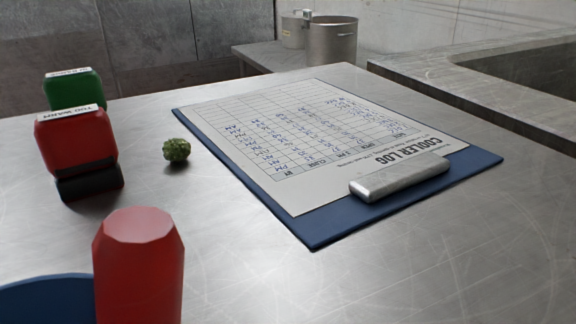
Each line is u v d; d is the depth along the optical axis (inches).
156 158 15.60
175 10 111.08
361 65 74.83
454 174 13.80
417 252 10.64
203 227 11.76
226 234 11.46
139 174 14.54
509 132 17.06
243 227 11.73
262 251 10.80
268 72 74.29
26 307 4.74
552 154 15.26
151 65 114.82
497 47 30.52
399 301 9.21
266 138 16.51
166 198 13.14
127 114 19.74
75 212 12.54
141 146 16.56
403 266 10.19
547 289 9.40
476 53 29.54
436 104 20.08
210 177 14.26
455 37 65.21
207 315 8.97
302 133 16.87
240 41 123.65
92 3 98.46
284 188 13.15
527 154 15.30
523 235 11.14
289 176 13.82
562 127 17.41
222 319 8.86
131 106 20.71
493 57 30.16
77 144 12.14
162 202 12.94
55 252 10.90
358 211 12.04
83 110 12.27
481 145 16.03
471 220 11.79
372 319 8.78
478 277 9.80
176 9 111.08
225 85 23.40
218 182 13.95
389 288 9.56
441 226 11.57
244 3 118.91
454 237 11.13
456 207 12.37
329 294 9.44
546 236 11.07
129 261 2.93
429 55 28.57
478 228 11.45
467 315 8.81
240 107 19.67
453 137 16.37
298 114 18.72
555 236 11.06
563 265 10.07
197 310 9.09
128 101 21.38
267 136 16.68
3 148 16.69
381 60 27.58
